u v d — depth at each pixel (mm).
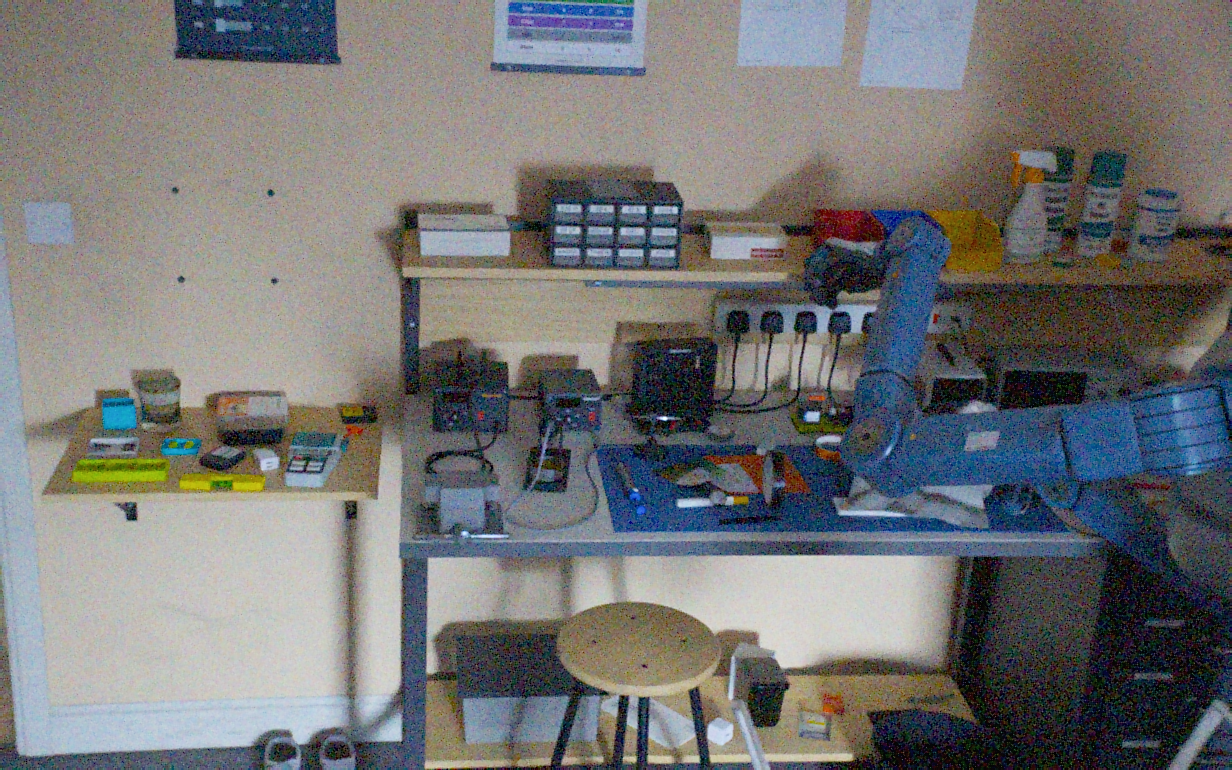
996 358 3189
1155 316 3360
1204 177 3292
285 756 3526
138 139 3044
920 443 2328
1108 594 2858
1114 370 3156
